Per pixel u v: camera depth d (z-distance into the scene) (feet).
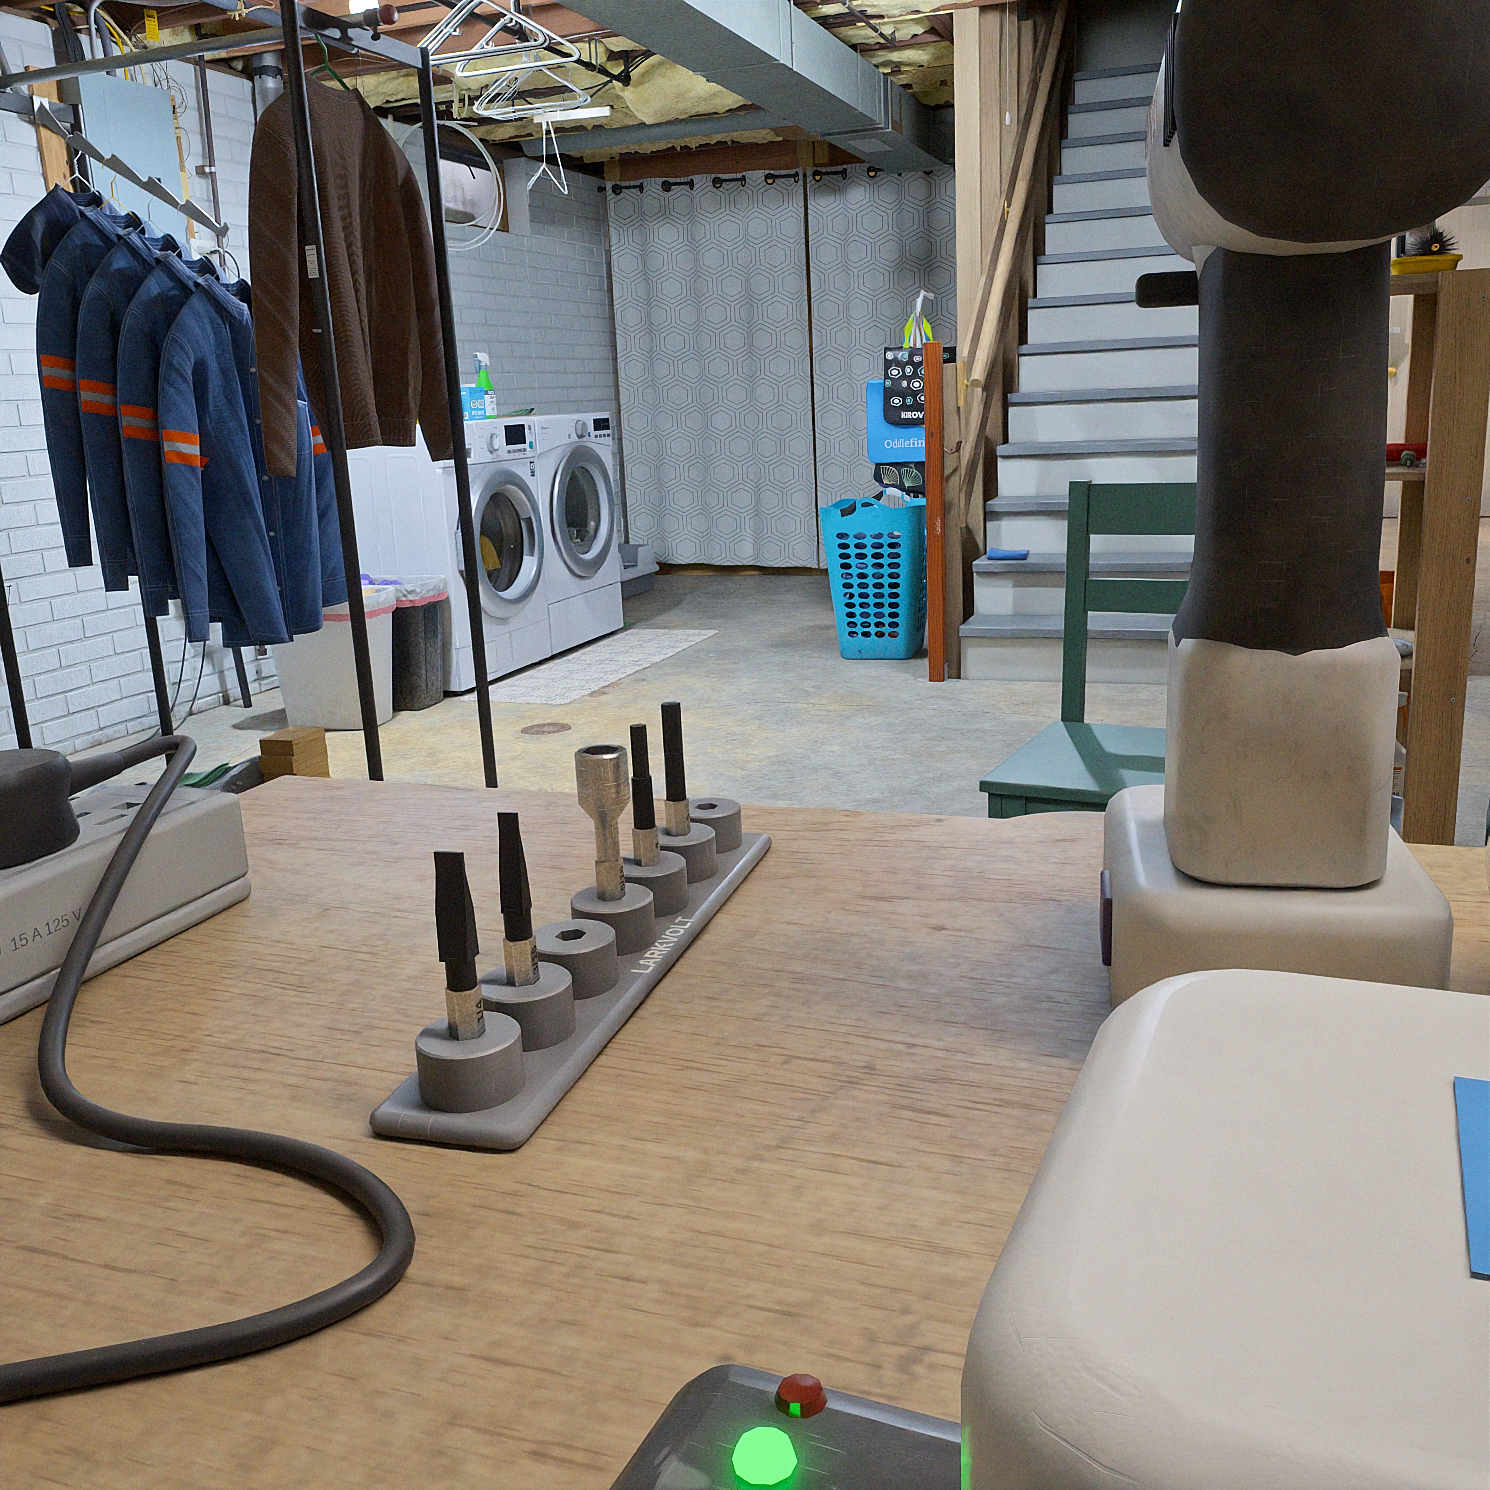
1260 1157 0.294
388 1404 0.648
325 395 8.316
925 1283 0.718
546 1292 0.726
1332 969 0.887
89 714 14.876
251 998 1.113
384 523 16.364
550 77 18.106
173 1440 0.631
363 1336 0.697
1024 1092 0.906
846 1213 0.783
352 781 1.756
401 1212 0.775
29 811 1.129
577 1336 0.690
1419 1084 0.321
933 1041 0.983
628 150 23.692
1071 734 7.586
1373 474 0.844
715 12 13.005
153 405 9.293
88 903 1.153
